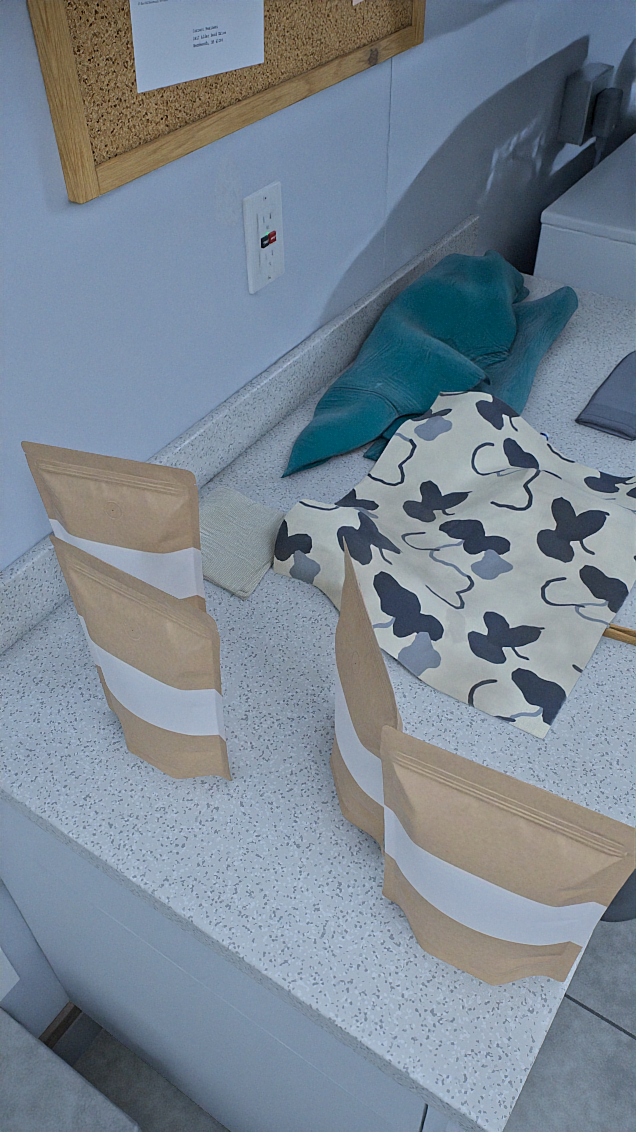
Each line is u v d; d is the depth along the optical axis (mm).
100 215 827
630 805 780
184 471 765
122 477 794
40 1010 1322
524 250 1803
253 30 884
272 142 997
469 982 674
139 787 801
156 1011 1041
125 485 799
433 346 1208
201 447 1075
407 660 886
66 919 1019
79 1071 1450
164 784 803
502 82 1425
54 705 869
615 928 1607
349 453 1157
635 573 971
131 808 786
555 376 1283
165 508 797
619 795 787
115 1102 1417
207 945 726
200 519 1047
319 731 842
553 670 889
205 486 1112
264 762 818
